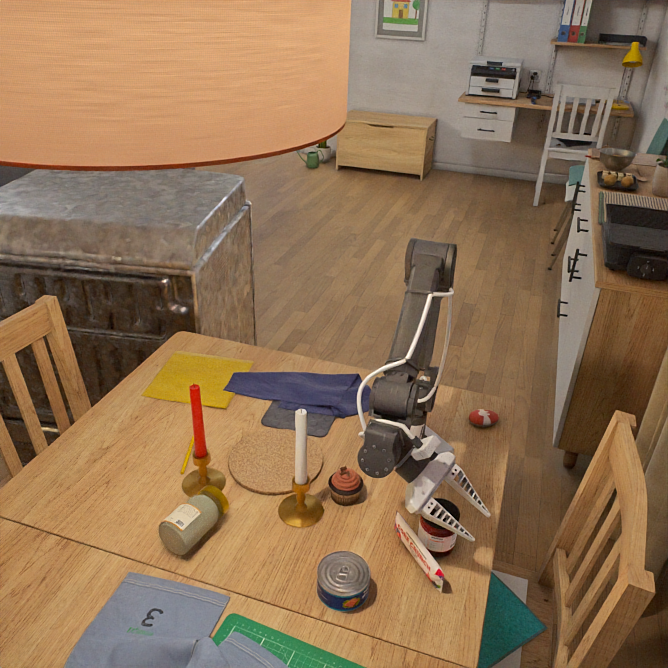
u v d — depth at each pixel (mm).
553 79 5243
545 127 5436
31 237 1758
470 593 1021
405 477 1017
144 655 889
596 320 2006
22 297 1842
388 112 5798
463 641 948
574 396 2158
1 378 2021
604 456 1178
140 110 461
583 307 2168
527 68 5266
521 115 5451
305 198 5029
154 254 1715
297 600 999
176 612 971
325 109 567
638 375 2049
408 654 927
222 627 952
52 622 953
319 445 1323
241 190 2128
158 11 434
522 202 5120
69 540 1087
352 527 1133
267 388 1488
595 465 1194
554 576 1300
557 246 3885
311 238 4298
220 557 1067
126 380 1504
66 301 1827
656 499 1653
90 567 1041
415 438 975
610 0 4864
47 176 2103
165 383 1494
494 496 1211
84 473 1229
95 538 1093
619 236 2011
